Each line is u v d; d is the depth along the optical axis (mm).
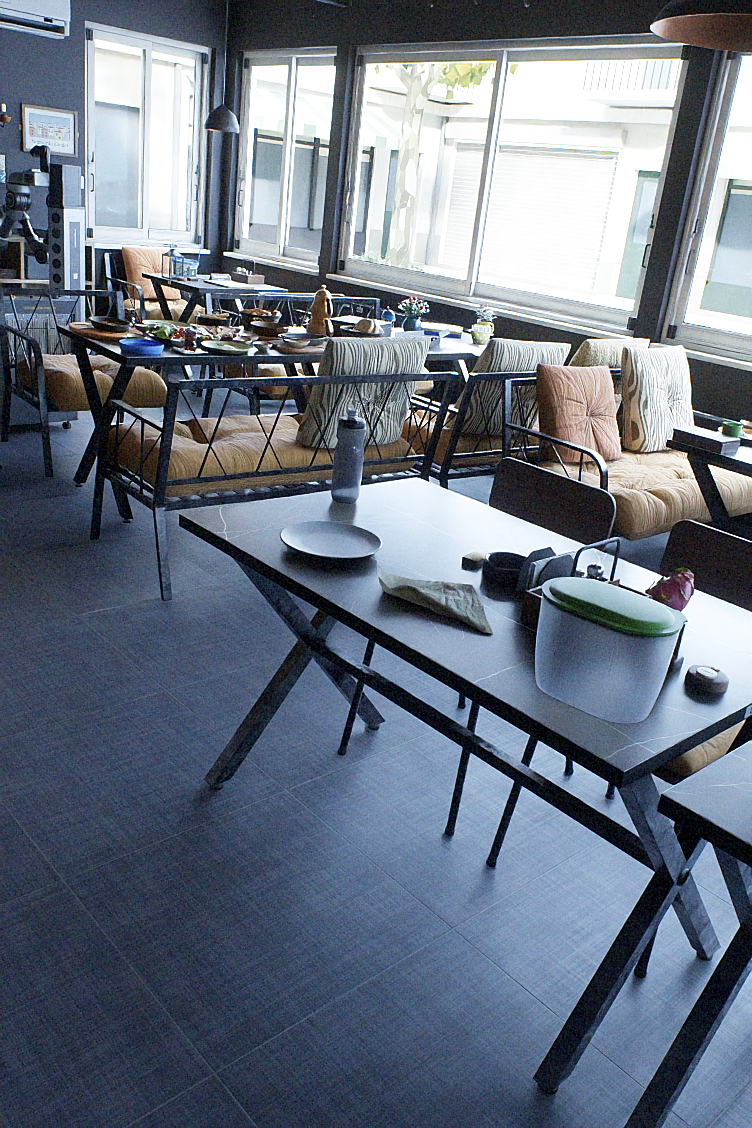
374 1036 1767
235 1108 1600
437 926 2052
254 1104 1610
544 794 1941
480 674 1561
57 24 6345
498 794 2538
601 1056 1780
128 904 2013
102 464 3753
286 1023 1772
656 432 4287
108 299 7342
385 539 2121
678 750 1436
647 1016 1882
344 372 3600
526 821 2439
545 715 1457
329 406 3673
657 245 5001
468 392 3978
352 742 2699
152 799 2356
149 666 2981
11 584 3433
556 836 2394
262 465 3650
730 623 1883
